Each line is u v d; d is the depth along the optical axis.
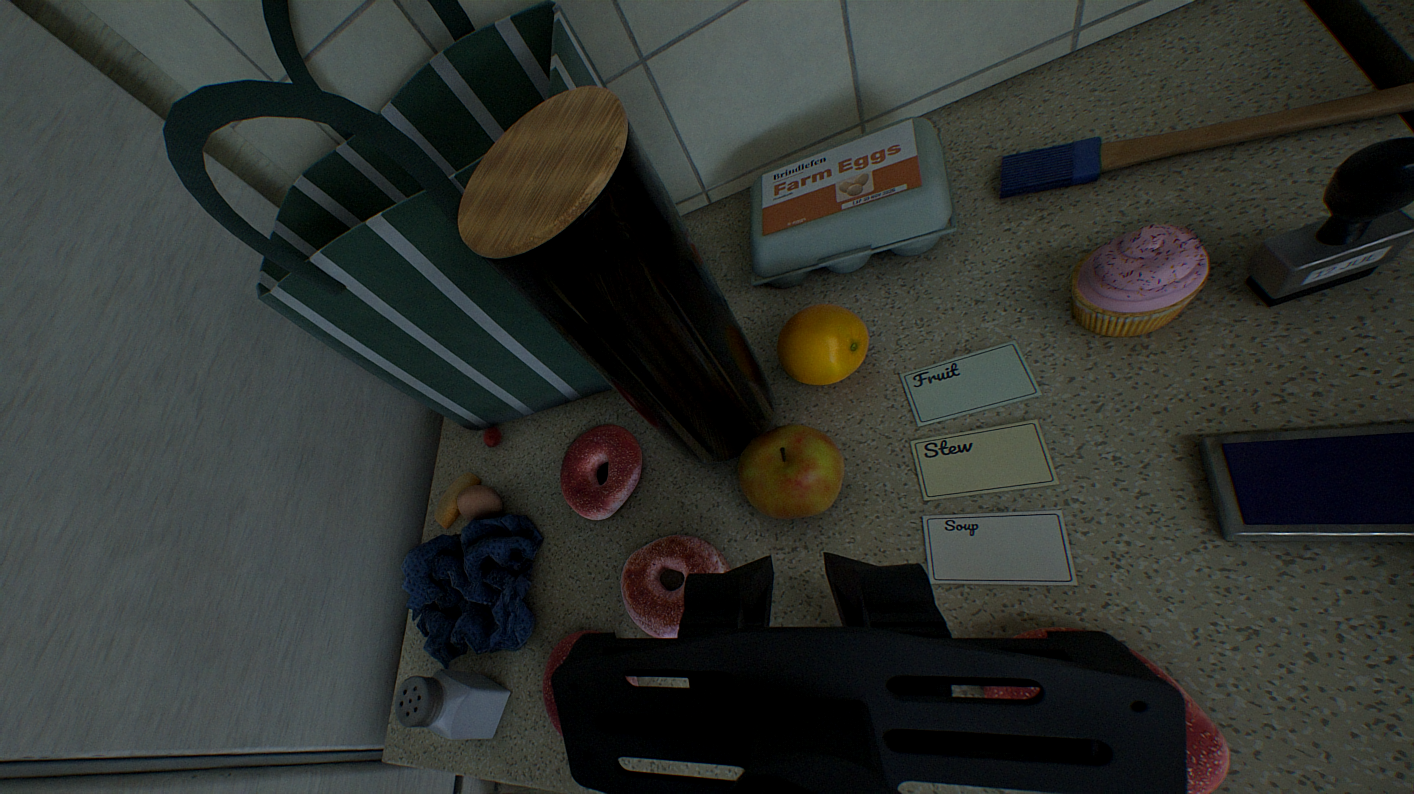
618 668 0.165
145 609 0.447
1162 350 0.352
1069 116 0.440
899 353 0.441
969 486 0.380
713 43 0.468
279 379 0.579
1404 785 0.247
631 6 0.447
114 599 0.431
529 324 0.491
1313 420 0.305
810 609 0.406
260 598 0.525
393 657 0.640
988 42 0.454
